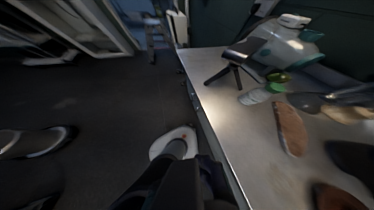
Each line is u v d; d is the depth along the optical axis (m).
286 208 0.133
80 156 0.717
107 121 0.908
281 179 0.154
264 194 0.140
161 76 1.422
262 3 0.453
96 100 1.050
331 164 0.175
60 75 1.252
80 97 1.057
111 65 1.491
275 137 0.199
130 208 0.152
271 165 0.165
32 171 0.642
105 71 1.384
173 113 1.028
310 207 0.135
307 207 0.135
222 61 0.398
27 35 1.126
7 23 1.019
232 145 0.181
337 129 0.226
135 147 0.787
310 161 0.175
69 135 0.729
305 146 0.184
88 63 1.473
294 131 0.201
